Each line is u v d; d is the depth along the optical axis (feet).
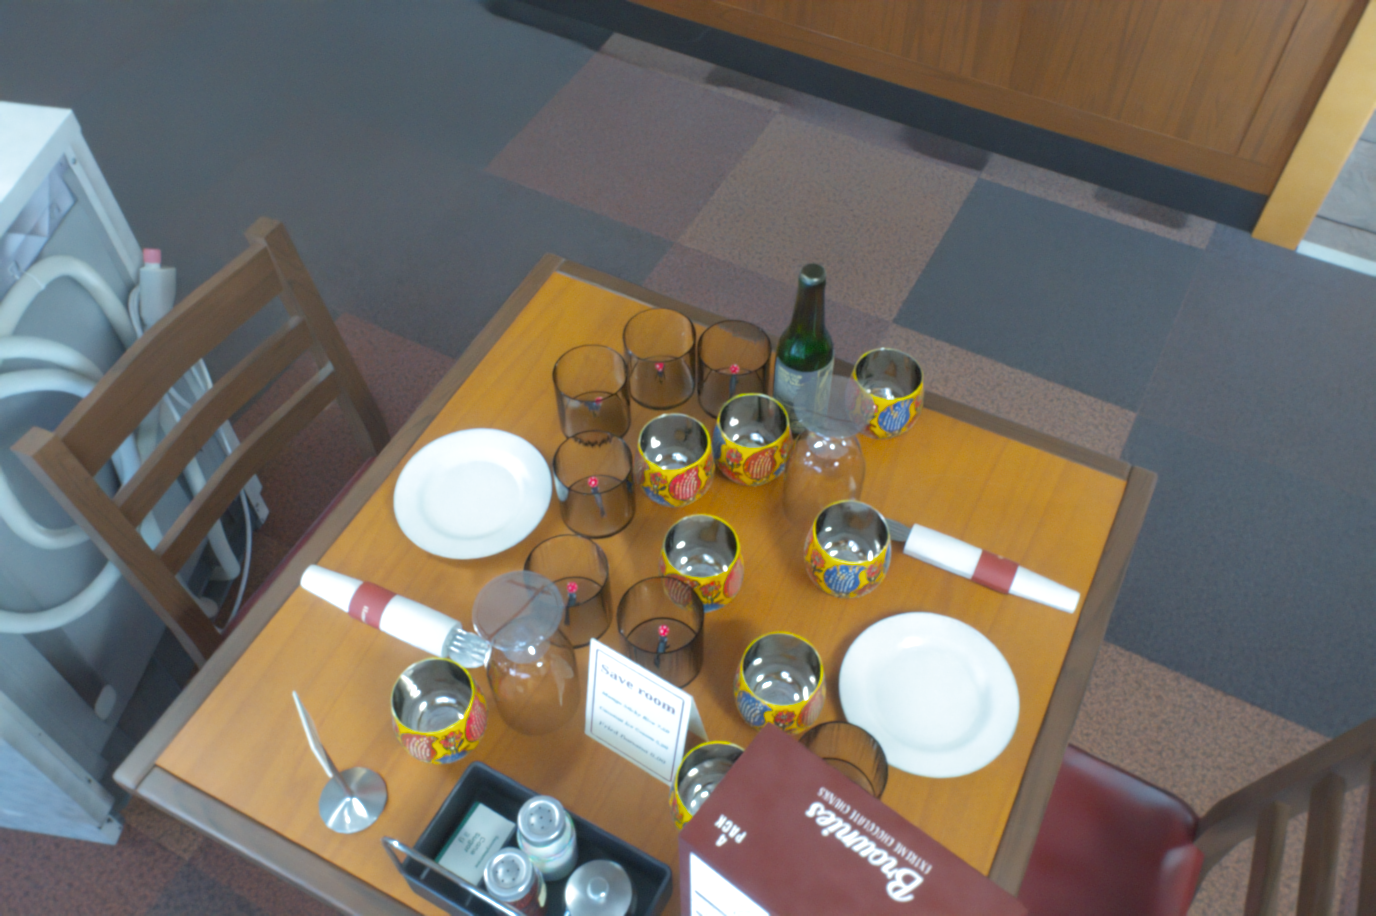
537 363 4.519
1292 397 7.530
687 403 4.393
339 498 5.323
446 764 3.570
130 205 8.735
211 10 10.198
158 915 5.718
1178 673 6.404
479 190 8.798
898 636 3.745
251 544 6.964
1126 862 4.313
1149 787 4.489
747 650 3.486
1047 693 3.685
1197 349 7.780
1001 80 8.529
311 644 3.816
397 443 4.296
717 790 2.559
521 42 9.889
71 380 4.699
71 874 5.841
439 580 3.952
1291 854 5.828
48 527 5.011
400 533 4.065
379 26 10.042
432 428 4.337
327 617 3.874
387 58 9.775
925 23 8.500
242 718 3.667
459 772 3.554
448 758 3.445
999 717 3.578
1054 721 3.629
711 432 4.310
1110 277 8.182
